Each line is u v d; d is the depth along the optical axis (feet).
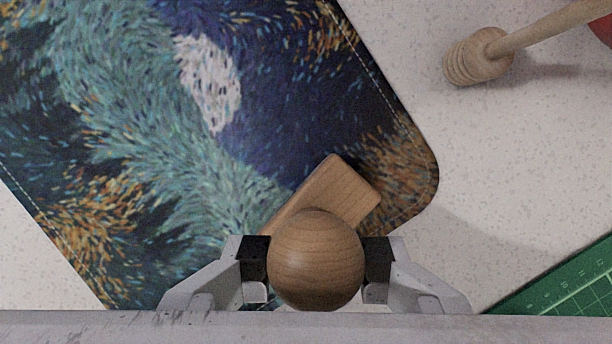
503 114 0.595
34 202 0.584
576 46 0.587
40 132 0.572
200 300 0.337
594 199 0.616
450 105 0.591
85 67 0.563
